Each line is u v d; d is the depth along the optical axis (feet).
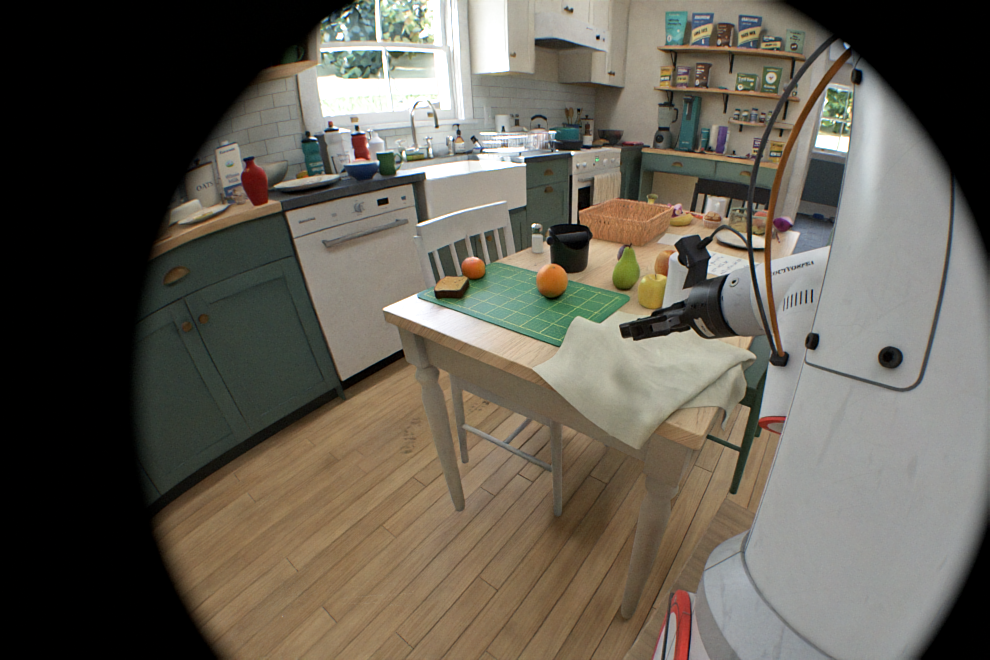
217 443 4.298
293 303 4.658
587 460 4.960
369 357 5.918
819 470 0.331
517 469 4.818
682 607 0.510
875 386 0.287
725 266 3.733
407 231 5.722
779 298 1.203
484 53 7.231
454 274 6.871
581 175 8.909
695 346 2.444
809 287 1.104
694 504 4.433
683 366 2.164
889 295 0.278
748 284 1.295
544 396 2.482
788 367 1.085
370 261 5.377
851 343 0.311
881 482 0.279
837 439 0.316
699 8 8.720
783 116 9.142
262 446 4.988
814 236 15.105
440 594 3.532
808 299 1.096
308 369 5.134
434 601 3.474
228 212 3.763
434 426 3.479
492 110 8.489
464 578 3.674
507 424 5.489
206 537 3.779
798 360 1.067
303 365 5.051
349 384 6.091
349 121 6.143
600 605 3.495
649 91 10.621
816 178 18.009
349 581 3.571
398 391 6.068
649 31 9.709
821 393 0.342
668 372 2.149
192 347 3.749
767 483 0.433
